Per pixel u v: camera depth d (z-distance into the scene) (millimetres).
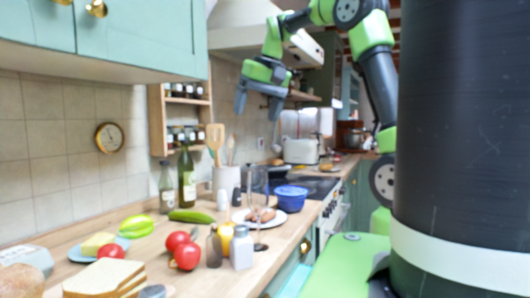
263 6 1350
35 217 772
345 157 2664
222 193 1123
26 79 742
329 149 3369
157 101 1092
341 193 1692
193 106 1371
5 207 715
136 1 679
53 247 811
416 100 50
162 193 1070
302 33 1357
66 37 528
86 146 899
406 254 53
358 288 62
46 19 498
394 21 3564
